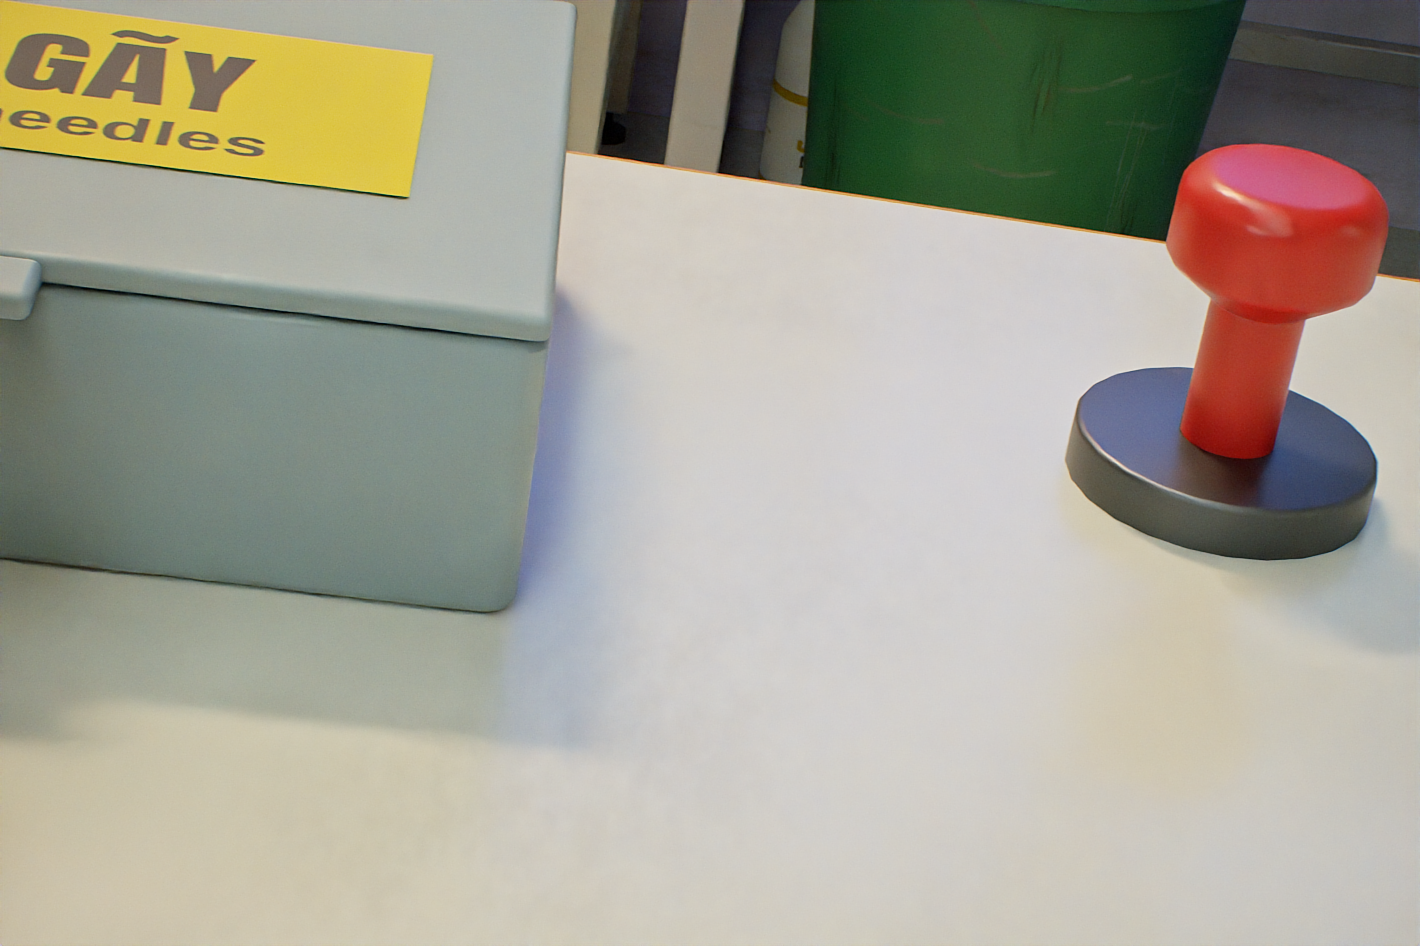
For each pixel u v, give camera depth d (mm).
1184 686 452
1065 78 2022
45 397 427
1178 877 413
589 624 445
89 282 419
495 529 436
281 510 435
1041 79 2022
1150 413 504
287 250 428
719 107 1975
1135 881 411
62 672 419
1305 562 487
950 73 2033
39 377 425
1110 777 430
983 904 402
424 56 489
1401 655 467
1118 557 481
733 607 454
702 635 447
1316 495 488
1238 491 486
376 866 392
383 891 388
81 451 431
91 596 435
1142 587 474
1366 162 2547
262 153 452
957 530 481
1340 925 408
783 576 463
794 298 540
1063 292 556
